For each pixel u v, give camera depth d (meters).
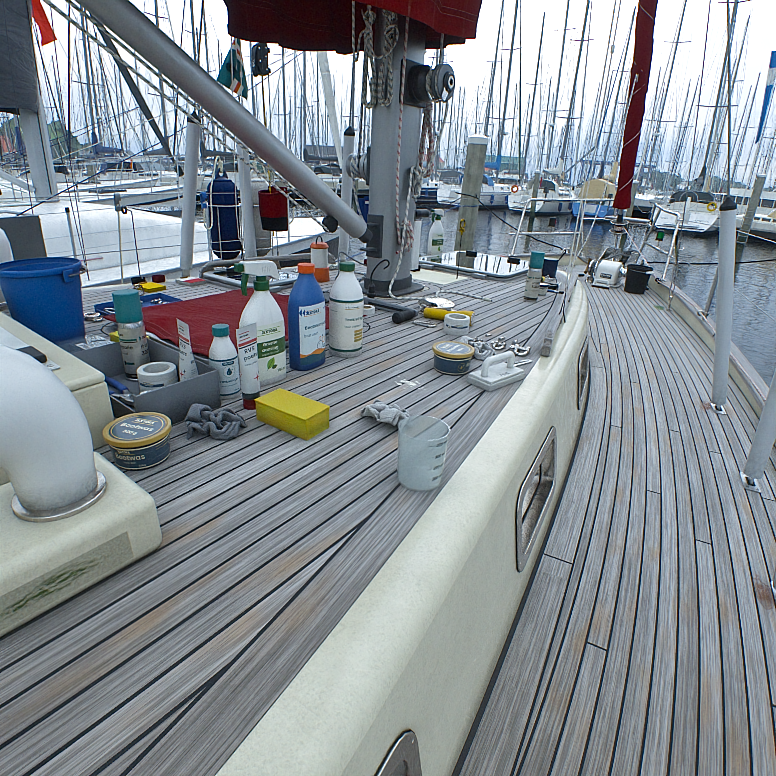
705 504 1.289
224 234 3.043
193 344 1.168
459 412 0.999
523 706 0.765
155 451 0.756
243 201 2.126
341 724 0.424
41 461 0.491
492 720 0.743
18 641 0.467
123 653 0.467
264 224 2.213
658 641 0.885
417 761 0.538
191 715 0.417
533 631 0.902
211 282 1.952
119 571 0.565
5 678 0.430
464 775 0.667
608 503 1.280
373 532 0.655
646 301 3.587
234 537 0.632
